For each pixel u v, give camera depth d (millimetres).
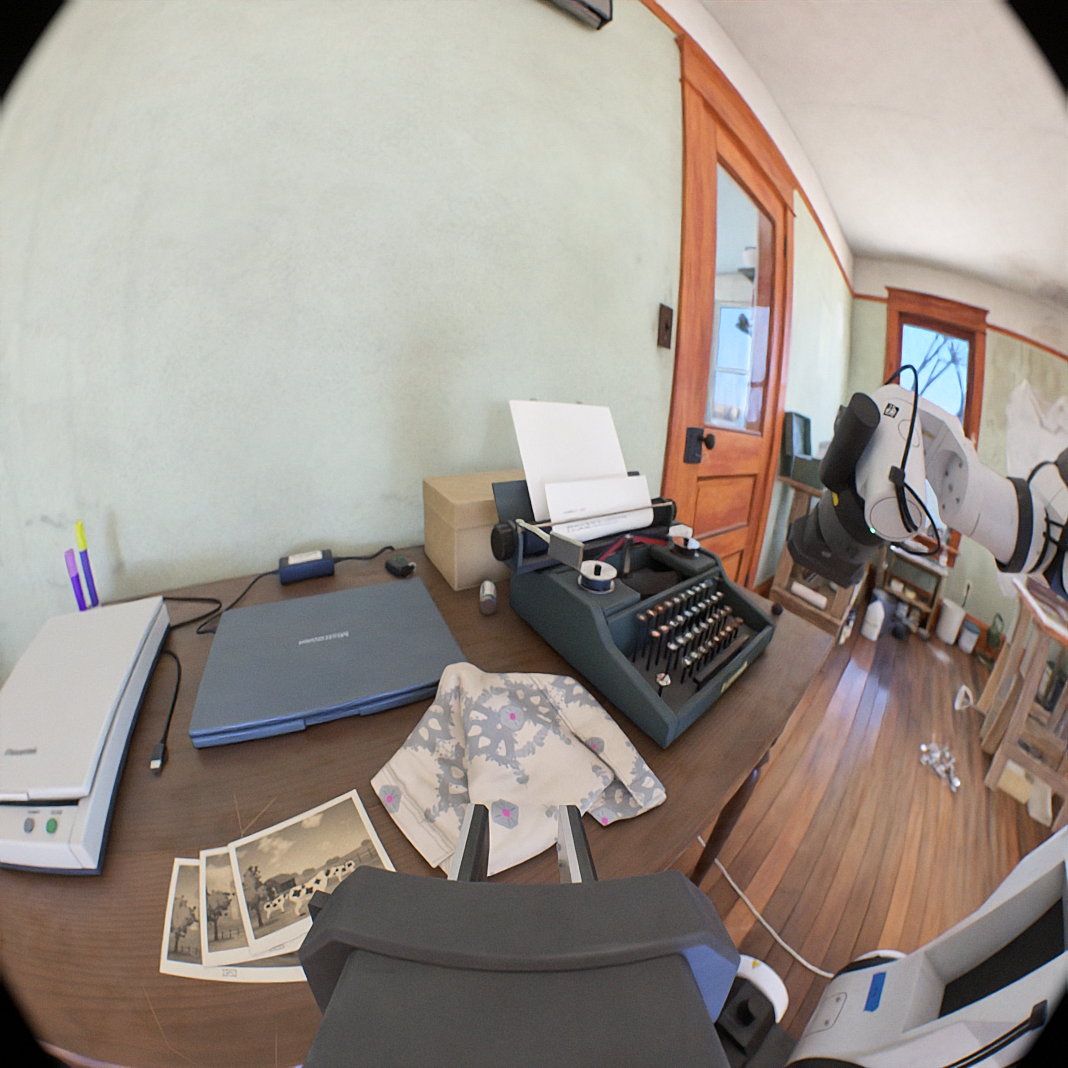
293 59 344
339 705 333
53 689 158
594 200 805
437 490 622
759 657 492
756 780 613
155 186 288
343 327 597
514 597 548
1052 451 905
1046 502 127
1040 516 128
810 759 1176
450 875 96
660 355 1080
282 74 347
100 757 155
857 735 1238
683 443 1221
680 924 65
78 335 271
